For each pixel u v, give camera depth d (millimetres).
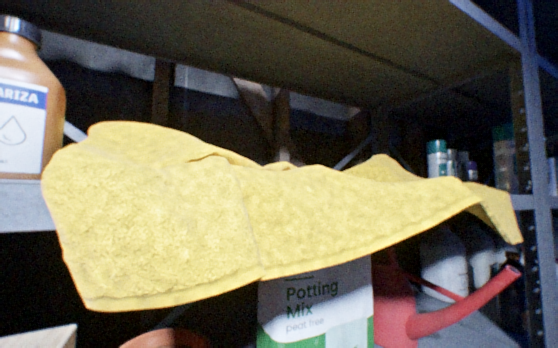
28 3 471
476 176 1027
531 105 562
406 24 519
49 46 604
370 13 489
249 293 804
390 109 956
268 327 406
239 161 257
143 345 391
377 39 569
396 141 1226
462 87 811
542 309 538
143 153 257
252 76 727
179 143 261
